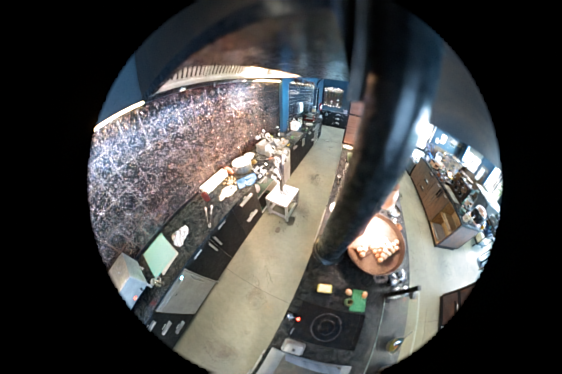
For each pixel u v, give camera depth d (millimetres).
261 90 2035
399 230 1030
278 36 218
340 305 666
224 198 1472
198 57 245
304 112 4207
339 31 167
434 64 110
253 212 1901
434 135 4508
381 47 169
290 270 1614
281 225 2202
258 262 1678
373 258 892
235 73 1088
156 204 926
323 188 2950
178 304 658
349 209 513
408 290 458
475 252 996
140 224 730
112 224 408
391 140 282
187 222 1151
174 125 937
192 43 179
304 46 300
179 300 684
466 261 997
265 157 2229
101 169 298
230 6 101
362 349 356
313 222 2262
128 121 457
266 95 2220
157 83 329
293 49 336
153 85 348
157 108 688
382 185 373
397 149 285
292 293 1358
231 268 1553
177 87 640
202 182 1537
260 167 1822
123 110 370
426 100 178
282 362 329
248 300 1232
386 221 1166
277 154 1619
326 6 87
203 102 1159
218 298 1172
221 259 1357
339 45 254
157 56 218
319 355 372
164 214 1035
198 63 303
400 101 213
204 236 1062
